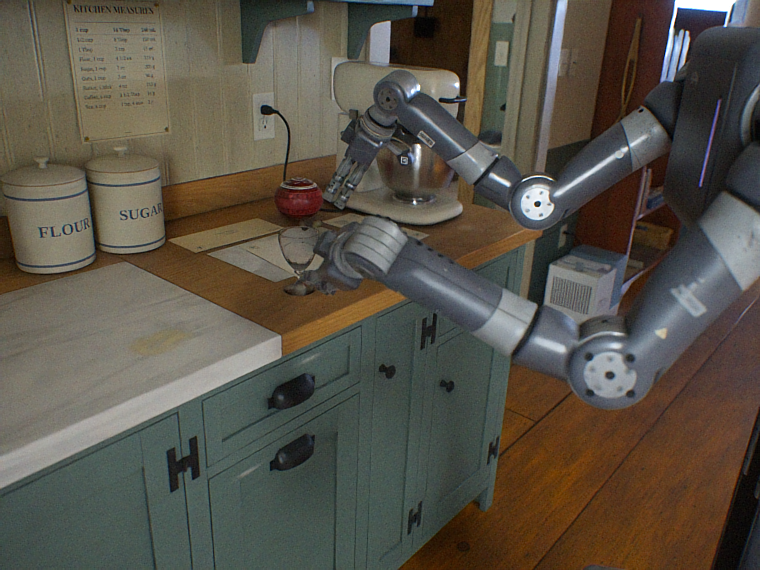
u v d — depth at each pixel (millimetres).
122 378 890
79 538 890
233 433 1063
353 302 1149
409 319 1360
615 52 3106
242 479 1100
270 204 1692
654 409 2542
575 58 2924
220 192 1623
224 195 1635
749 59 732
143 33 1377
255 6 1505
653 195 3635
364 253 791
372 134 1189
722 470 2211
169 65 1445
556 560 1818
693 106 912
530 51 2742
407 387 1443
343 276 898
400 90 1119
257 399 1084
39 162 1188
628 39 3053
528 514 1981
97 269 1243
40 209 1161
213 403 1001
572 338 755
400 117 1143
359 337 1243
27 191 1149
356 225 909
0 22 1173
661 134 1057
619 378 740
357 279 905
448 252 1406
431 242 1463
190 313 1083
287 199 1519
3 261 1261
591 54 3054
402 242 809
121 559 957
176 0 1416
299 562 1309
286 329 1043
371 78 1559
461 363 1608
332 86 1833
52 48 1251
